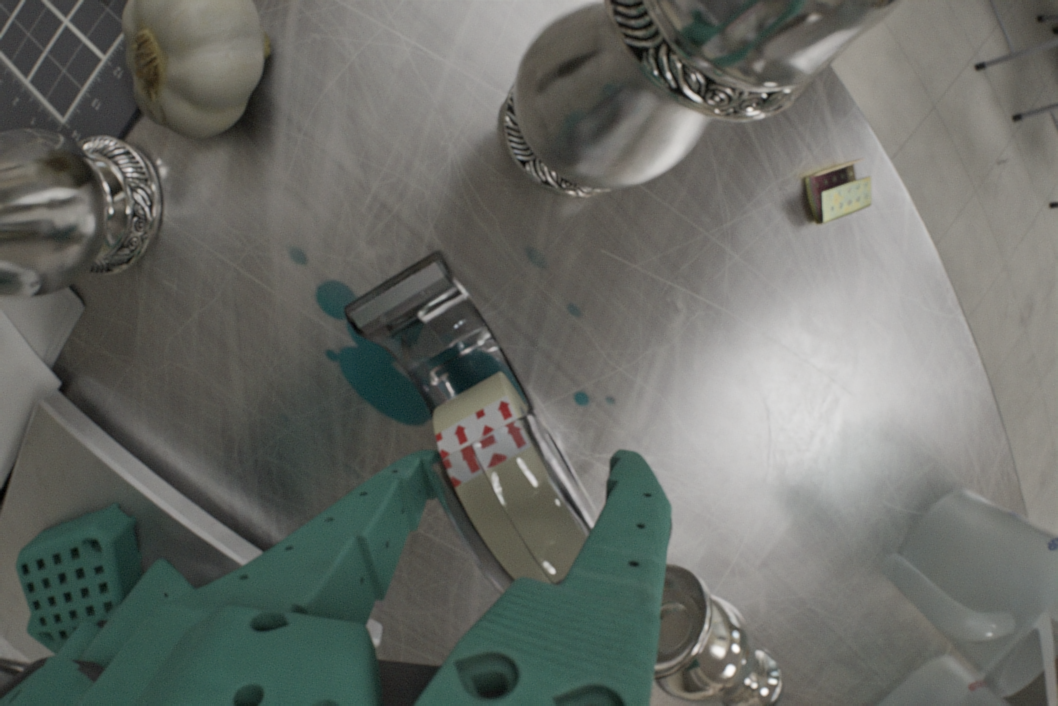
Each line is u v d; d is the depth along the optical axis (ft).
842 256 0.539
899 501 0.672
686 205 0.500
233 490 0.527
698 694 0.526
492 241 0.487
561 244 0.497
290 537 0.263
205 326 0.471
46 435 0.424
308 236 0.462
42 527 0.452
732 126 0.480
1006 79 3.313
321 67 0.416
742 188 0.501
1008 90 3.349
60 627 0.433
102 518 0.424
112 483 0.450
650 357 0.543
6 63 0.338
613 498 0.294
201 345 0.476
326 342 0.494
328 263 0.472
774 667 0.642
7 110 0.354
